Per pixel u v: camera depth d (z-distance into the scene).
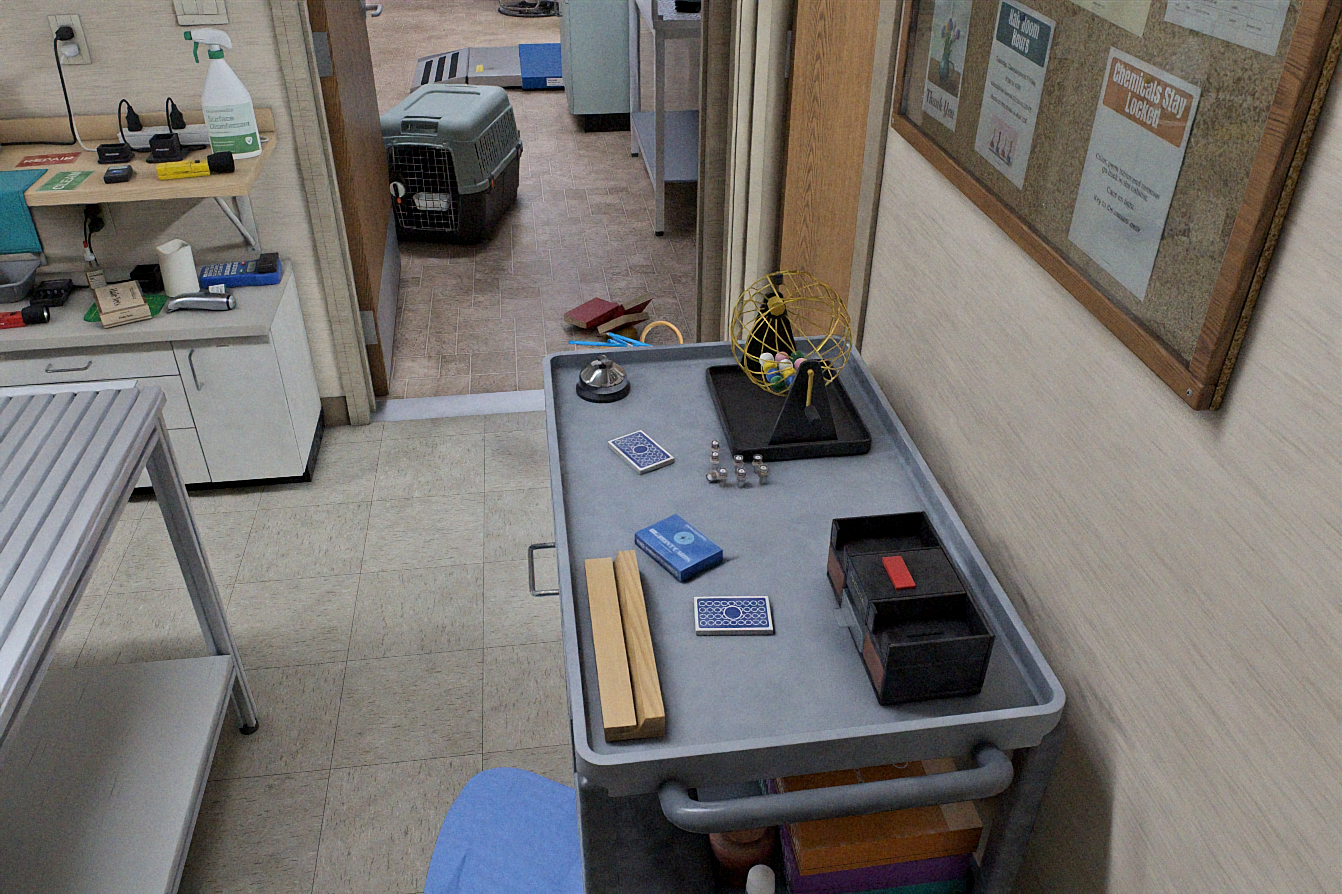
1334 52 0.688
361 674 2.286
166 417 2.628
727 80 2.720
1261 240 0.764
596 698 1.073
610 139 5.500
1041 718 1.027
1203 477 0.879
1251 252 0.769
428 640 2.377
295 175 2.700
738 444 1.461
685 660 1.120
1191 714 0.919
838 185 2.751
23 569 1.331
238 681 2.053
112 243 2.725
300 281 2.864
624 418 1.526
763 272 2.919
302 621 2.423
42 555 1.355
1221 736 0.878
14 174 2.334
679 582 1.225
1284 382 0.772
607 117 5.570
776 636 1.151
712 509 1.344
